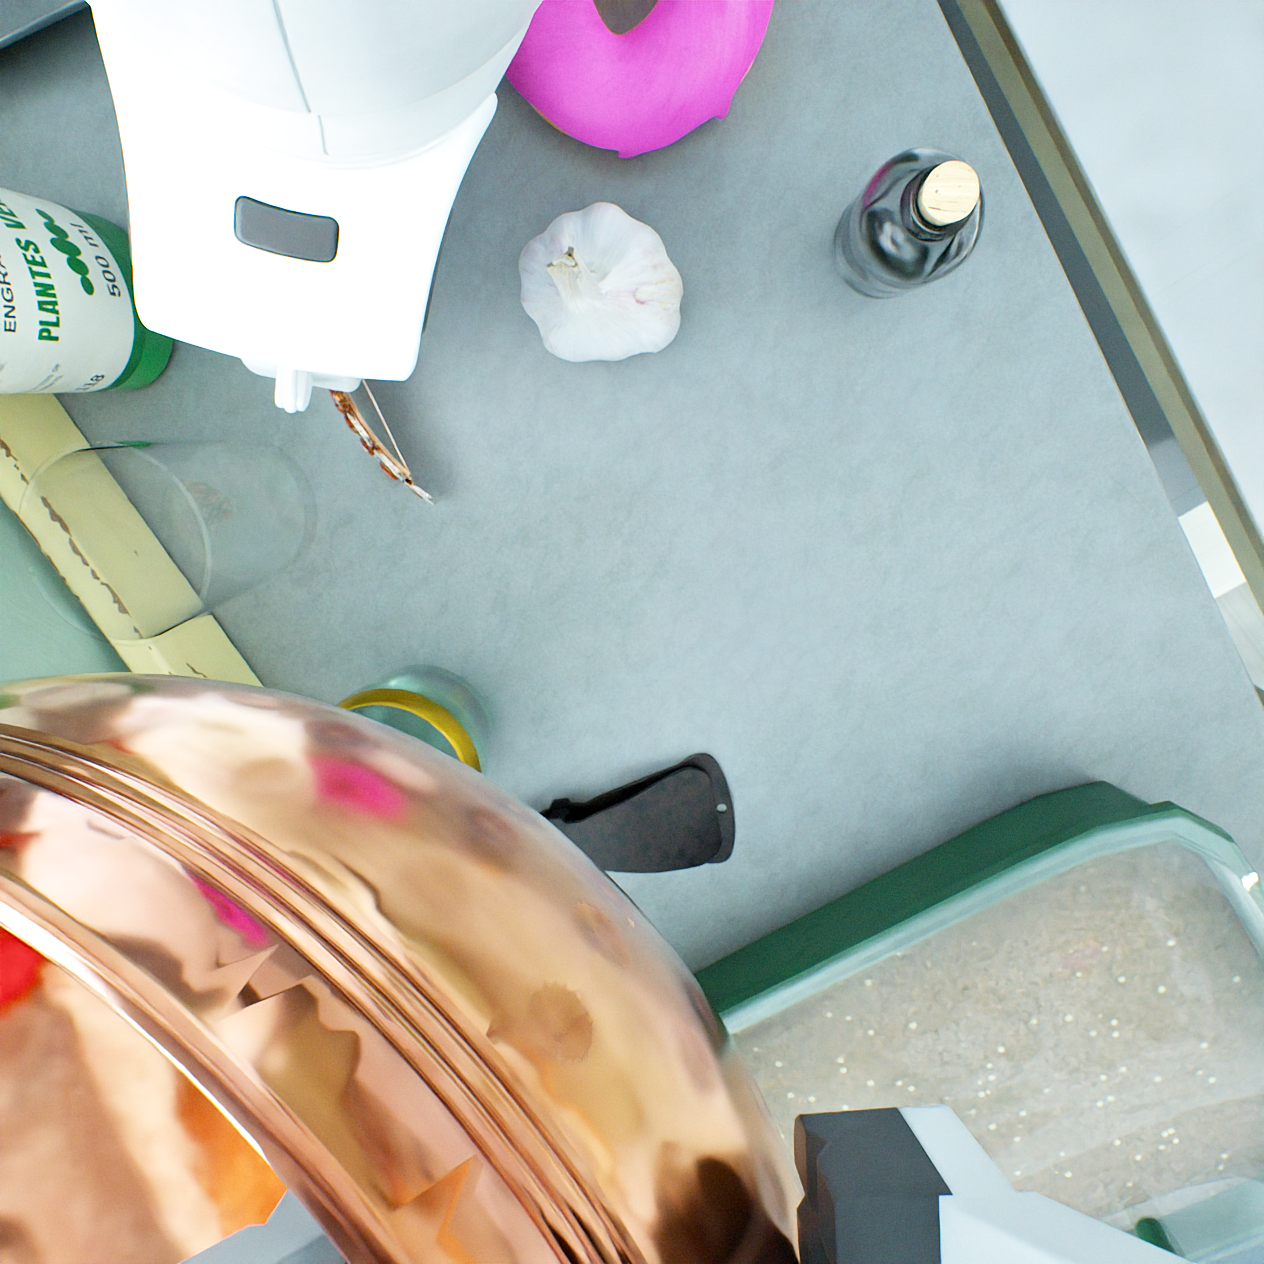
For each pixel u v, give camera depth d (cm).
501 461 37.4
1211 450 50.5
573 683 39.9
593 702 40.1
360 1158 5.9
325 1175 5.8
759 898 42.2
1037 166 76.0
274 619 40.3
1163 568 36.3
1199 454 52.6
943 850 39.7
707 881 42.2
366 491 38.2
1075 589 36.9
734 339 35.2
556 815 40.5
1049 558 36.6
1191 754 38.5
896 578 37.4
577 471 37.2
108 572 35.6
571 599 38.8
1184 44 44.3
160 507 39.2
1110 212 46.8
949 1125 7.9
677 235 34.3
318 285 20.0
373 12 9.6
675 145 33.4
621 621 38.9
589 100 30.0
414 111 16.4
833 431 35.9
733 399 35.9
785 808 40.8
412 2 9.7
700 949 43.3
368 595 39.6
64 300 30.1
